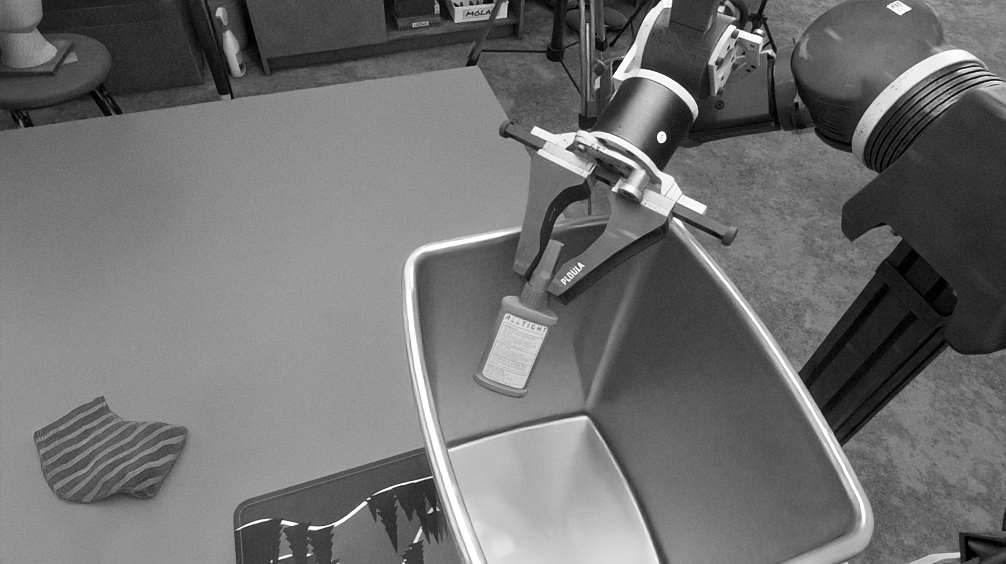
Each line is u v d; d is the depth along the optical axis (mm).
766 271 1961
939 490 1515
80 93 1561
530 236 408
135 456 609
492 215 894
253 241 836
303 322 754
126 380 690
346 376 709
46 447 627
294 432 661
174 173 915
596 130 408
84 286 771
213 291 777
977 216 403
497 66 2658
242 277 794
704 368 474
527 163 975
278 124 1005
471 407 607
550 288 394
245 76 2505
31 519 589
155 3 2186
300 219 868
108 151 939
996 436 1621
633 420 602
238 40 2589
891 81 462
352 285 796
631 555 592
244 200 886
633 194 386
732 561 465
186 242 828
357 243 844
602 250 392
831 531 351
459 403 594
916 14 473
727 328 438
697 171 2268
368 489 622
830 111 503
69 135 958
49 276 779
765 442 414
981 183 396
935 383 1719
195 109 1019
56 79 1546
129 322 740
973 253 411
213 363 710
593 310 548
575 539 598
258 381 698
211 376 699
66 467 613
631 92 404
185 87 2434
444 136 1008
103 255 806
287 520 598
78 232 829
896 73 462
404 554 584
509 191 930
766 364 404
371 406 686
